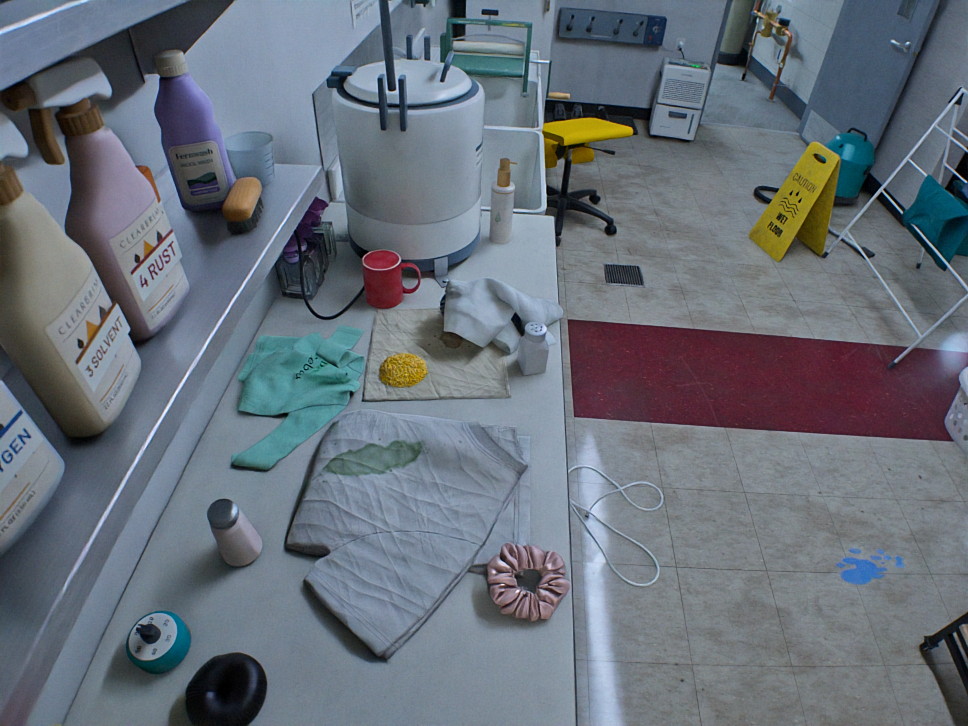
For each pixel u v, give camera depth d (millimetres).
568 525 831
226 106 912
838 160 2713
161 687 637
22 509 374
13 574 362
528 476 859
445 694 654
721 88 5453
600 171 3807
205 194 708
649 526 1842
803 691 1462
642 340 2528
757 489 1961
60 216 572
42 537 385
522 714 641
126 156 470
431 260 1235
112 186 457
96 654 658
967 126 3004
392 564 760
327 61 1391
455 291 1069
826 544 1803
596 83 4437
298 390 995
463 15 4144
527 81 2354
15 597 351
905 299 2883
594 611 1628
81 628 638
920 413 2262
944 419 2241
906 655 1528
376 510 802
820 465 2046
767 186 3724
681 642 1565
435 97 1028
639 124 4523
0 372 494
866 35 3640
